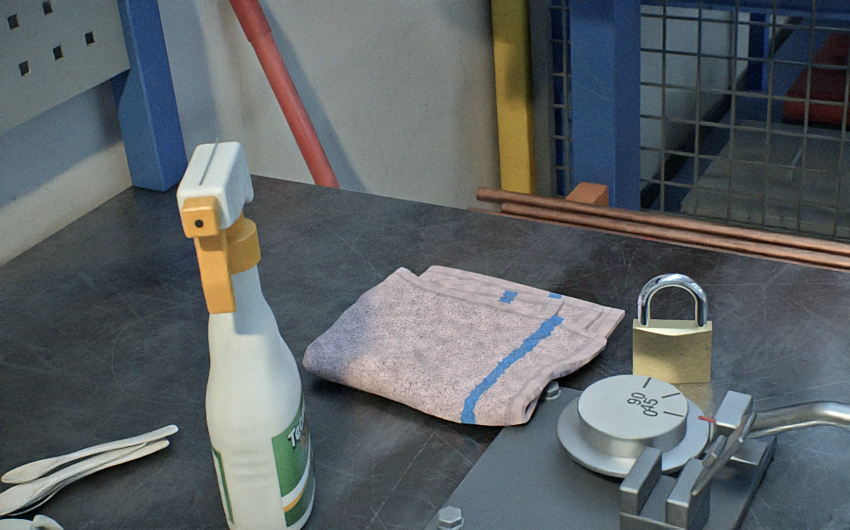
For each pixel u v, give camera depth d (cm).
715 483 70.5
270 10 134.8
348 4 148.3
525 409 76.9
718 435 70.1
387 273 97.5
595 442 70.7
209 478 76.3
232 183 61.6
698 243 147.3
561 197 191.8
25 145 107.1
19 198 107.6
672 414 70.7
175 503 74.4
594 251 98.0
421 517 71.5
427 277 94.7
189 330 92.2
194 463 77.8
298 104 128.5
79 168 113.3
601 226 152.9
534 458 73.9
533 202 160.0
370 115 157.1
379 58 156.7
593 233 100.7
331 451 77.7
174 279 99.5
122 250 104.8
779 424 68.2
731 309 88.7
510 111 186.1
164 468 77.6
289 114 128.4
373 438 78.6
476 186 188.0
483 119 186.2
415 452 77.0
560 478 72.0
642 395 72.6
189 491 75.3
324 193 111.6
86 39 111.4
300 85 142.3
